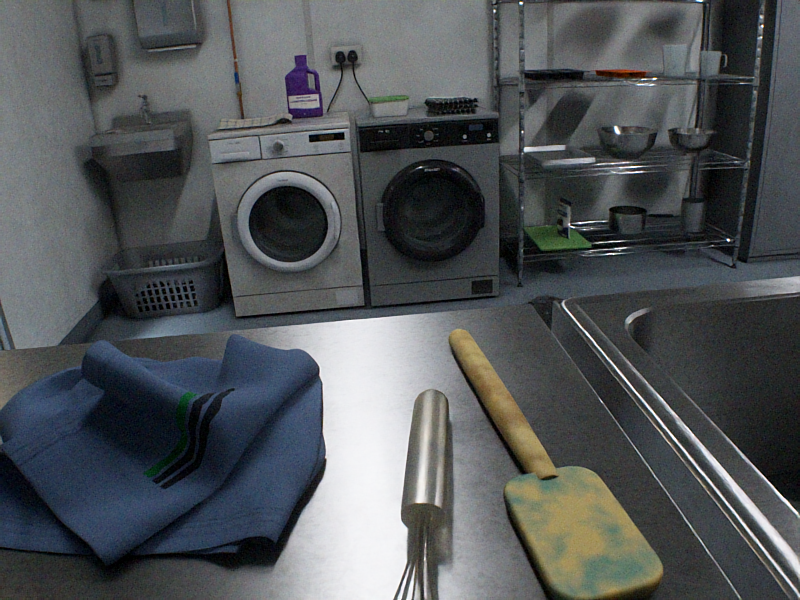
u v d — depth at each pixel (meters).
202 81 2.942
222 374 0.397
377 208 2.611
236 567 0.287
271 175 2.542
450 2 2.896
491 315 0.541
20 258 2.187
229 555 0.295
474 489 0.331
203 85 2.950
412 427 0.361
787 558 0.258
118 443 0.353
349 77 2.997
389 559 0.288
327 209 2.598
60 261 2.514
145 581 0.280
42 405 0.409
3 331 2.043
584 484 0.311
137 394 0.349
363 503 0.326
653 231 3.157
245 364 0.395
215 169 2.538
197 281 2.826
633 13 2.975
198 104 2.983
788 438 0.595
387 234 2.656
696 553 0.274
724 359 0.553
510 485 0.315
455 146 2.565
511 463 0.349
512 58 3.022
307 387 0.413
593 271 3.099
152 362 0.440
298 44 2.916
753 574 0.269
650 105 3.165
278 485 0.319
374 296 2.799
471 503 0.321
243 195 2.595
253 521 0.298
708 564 0.267
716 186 3.288
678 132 3.083
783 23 2.607
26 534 0.306
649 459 0.381
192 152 3.071
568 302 0.546
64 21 2.641
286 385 0.379
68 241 2.604
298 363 0.404
